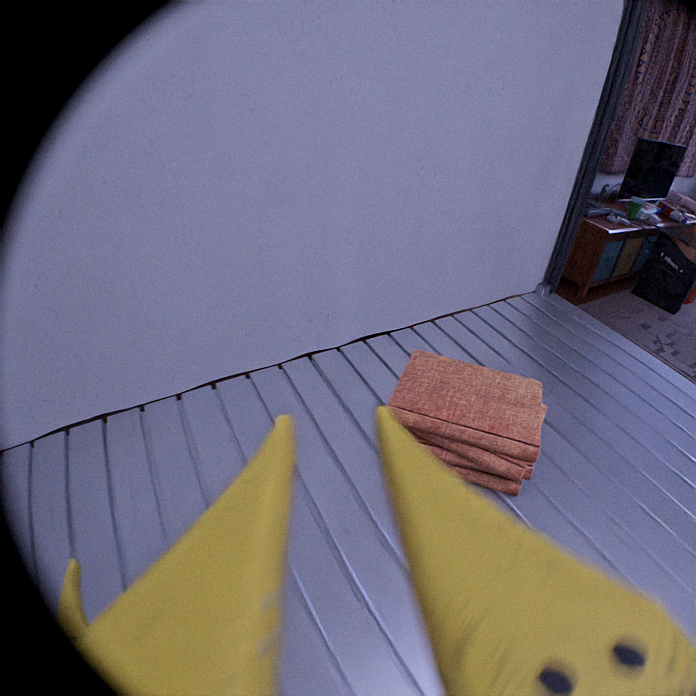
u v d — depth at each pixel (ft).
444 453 1.784
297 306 2.228
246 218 1.760
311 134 1.712
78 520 1.440
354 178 1.966
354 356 2.504
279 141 1.652
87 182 1.295
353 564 1.511
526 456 1.641
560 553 0.195
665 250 8.525
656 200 10.457
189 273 1.763
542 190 2.849
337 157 1.836
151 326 1.776
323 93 1.623
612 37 2.312
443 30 1.735
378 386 2.316
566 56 2.226
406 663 1.263
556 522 1.764
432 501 0.235
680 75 9.361
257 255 1.896
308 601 1.382
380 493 1.772
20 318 1.394
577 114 2.566
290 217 1.898
